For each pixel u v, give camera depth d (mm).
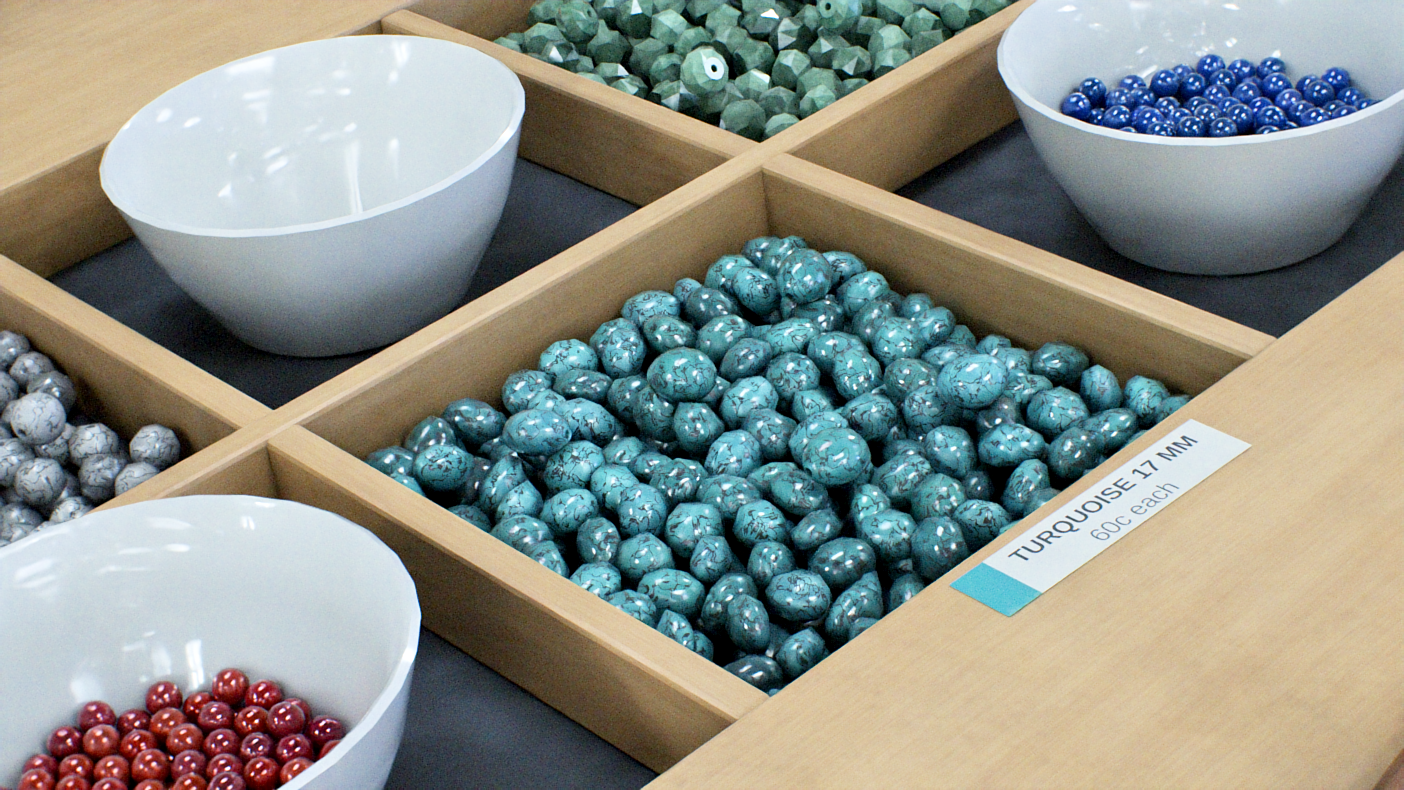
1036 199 885
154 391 791
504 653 695
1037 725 602
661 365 758
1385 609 621
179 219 884
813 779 596
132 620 685
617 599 683
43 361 832
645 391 764
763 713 618
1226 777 580
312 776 581
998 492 746
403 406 779
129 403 810
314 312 826
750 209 854
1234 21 886
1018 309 787
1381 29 852
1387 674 602
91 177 925
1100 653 621
